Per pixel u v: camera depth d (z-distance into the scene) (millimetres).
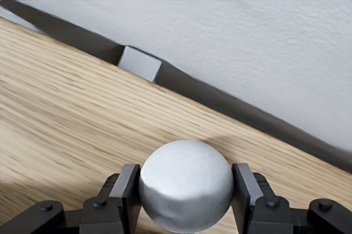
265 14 76
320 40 74
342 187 176
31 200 138
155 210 117
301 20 69
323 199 92
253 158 162
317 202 93
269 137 165
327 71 91
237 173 125
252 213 99
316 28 69
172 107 153
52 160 141
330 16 61
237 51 113
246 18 83
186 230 118
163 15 108
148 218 151
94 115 146
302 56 90
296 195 168
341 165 302
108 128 147
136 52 172
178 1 91
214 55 131
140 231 150
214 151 127
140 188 124
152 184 117
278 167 165
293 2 63
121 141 148
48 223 84
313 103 133
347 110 118
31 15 200
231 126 160
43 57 140
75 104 144
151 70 174
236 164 135
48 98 141
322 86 107
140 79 151
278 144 166
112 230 74
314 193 171
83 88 145
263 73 125
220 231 158
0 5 204
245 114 250
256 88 154
